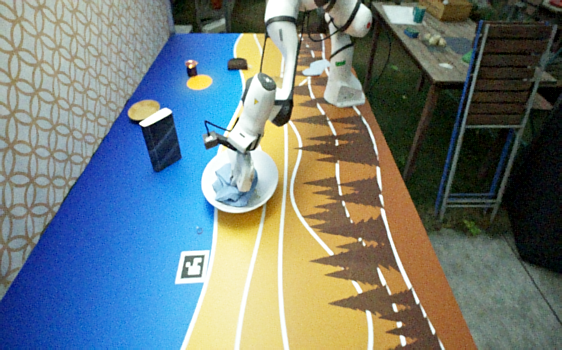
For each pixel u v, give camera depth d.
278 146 1.195
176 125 1.281
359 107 1.416
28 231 0.830
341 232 0.908
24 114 0.825
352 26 1.192
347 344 0.688
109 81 1.253
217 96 1.459
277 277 0.800
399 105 2.903
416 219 0.949
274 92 0.816
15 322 0.706
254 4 5.178
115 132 1.236
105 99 1.230
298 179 1.065
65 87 0.991
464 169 2.279
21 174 0.814
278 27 0.905
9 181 0.778
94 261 0.822
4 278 0.758
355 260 0.842
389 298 0.767
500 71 1.576
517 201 1.884
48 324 0.704
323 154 1.166
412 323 0.724
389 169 1.113
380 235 0.903
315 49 1.894
